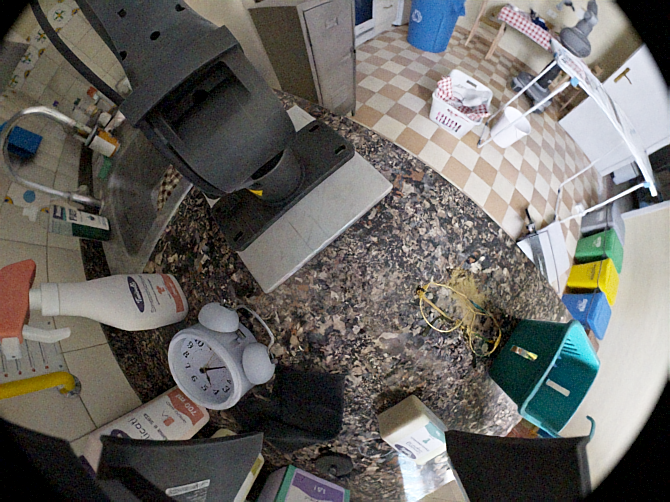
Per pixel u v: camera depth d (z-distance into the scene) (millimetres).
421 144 1139
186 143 71
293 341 198
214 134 74
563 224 831
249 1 512
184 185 260
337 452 156
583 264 631
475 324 168
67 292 75
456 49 1279
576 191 821
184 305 217
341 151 209
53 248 174
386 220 206
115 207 320
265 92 73
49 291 56
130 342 231
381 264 199
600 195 712
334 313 197
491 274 174
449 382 159
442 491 187
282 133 93
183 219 252
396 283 193
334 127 238
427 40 1165
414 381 167
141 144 380
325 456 149
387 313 189
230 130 76
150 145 408
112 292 125
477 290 175
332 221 197
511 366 119
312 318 200
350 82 911
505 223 954
